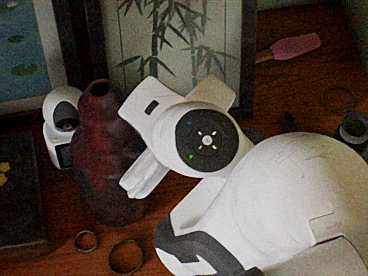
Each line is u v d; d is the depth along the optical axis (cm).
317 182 55.5
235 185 65.0
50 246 126.8
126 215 123.7
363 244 51.6
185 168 84.6
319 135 60.5
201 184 90.8
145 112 98.2
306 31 151.3
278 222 56.3
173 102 98.2
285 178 56.3
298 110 140.3
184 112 85.7
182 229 84.9
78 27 151.7
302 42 148.3
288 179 56.2
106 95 105.5
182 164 84.3
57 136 129.4
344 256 50.6
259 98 142.3
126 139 112.6
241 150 84.5
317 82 143.8
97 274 123.4
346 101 140.8
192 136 84.2
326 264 50.4
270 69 146.2
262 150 62.5
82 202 131.5
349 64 145.9
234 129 84.4
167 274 122.8
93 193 117.7
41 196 126.7
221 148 83.8
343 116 126.6
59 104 125.2
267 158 59.7
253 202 59.1
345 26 151.5
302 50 146.8
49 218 130.0
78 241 127.1
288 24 152.6
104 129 107.9
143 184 101.6
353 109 139.7
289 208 55.7
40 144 139.0
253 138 89.2
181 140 84.2
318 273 49.9
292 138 60.5
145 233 127.4
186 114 85.3
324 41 149.5
